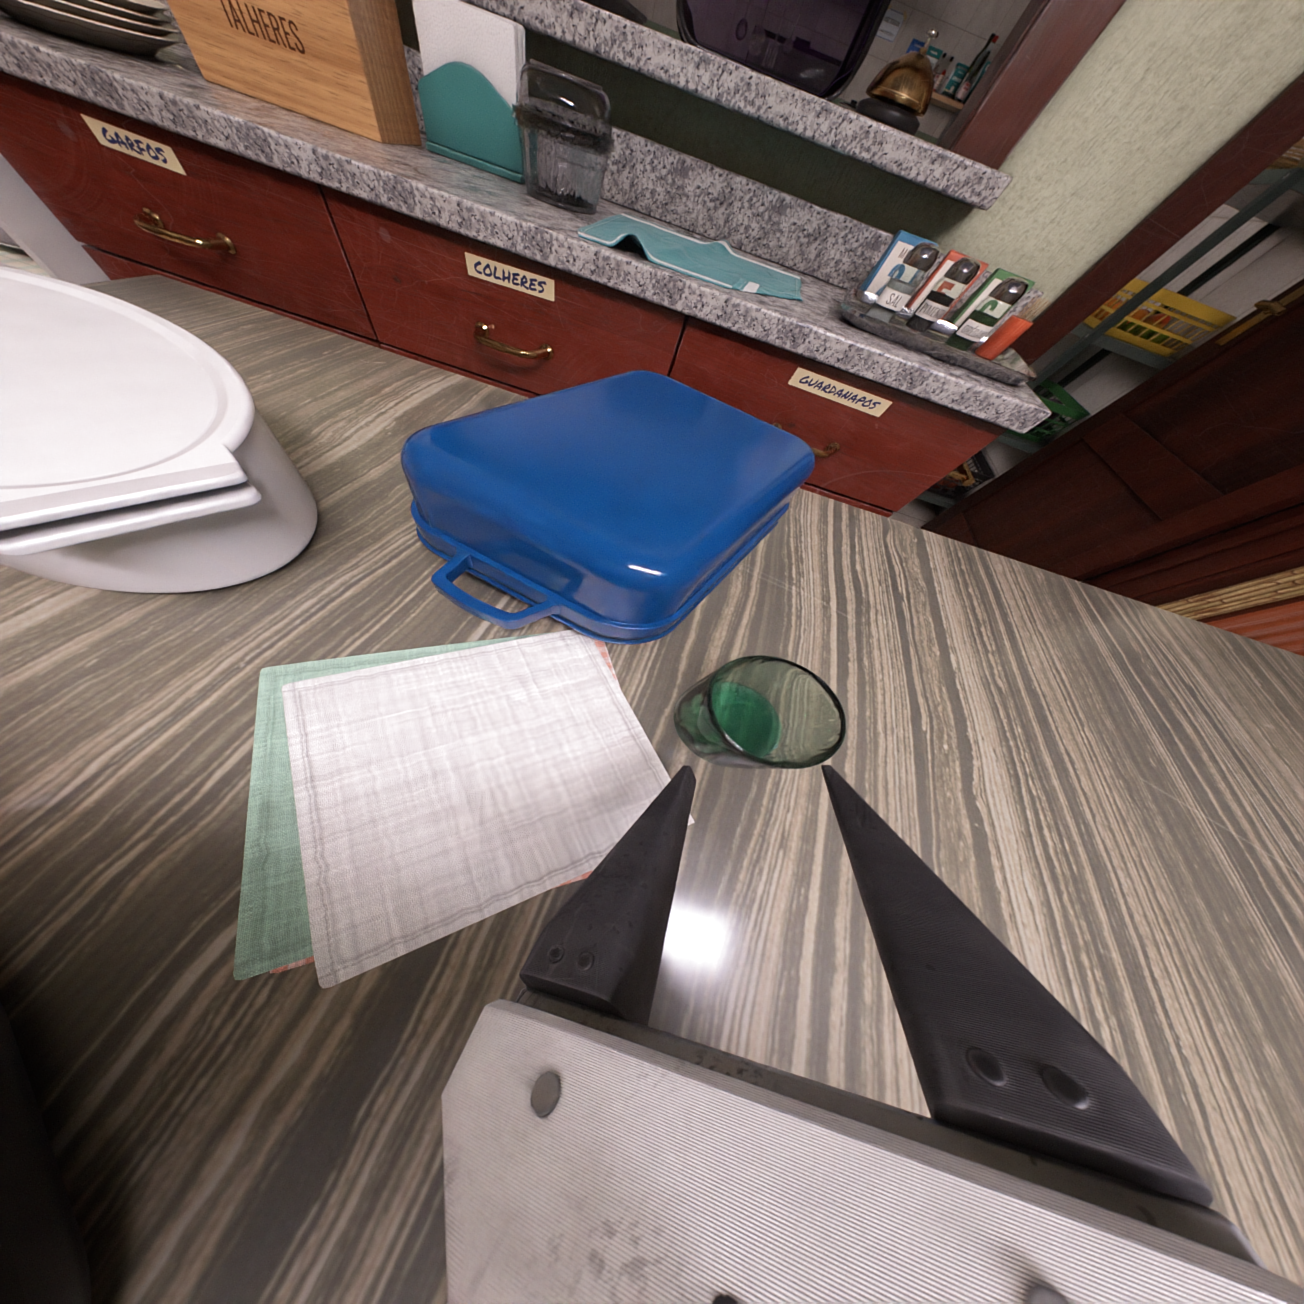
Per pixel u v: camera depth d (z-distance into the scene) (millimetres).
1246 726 372
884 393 444
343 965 145
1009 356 504
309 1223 115
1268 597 912
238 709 188
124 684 183
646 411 239
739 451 237
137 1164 114
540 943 94
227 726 183
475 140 449
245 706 189
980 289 498
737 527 197
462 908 162
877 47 2492
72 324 193
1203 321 1259
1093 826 263
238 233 452
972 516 1626
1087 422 1311
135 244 492
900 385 423
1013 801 260
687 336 439
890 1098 160
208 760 174
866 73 2584
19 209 482
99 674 183
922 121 2699
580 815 192
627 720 228
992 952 70
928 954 72
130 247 497
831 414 480
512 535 176
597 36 403
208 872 153
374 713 198
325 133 394
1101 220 478
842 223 512
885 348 409
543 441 195
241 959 141
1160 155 429
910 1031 64
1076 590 452
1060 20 370
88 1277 96
